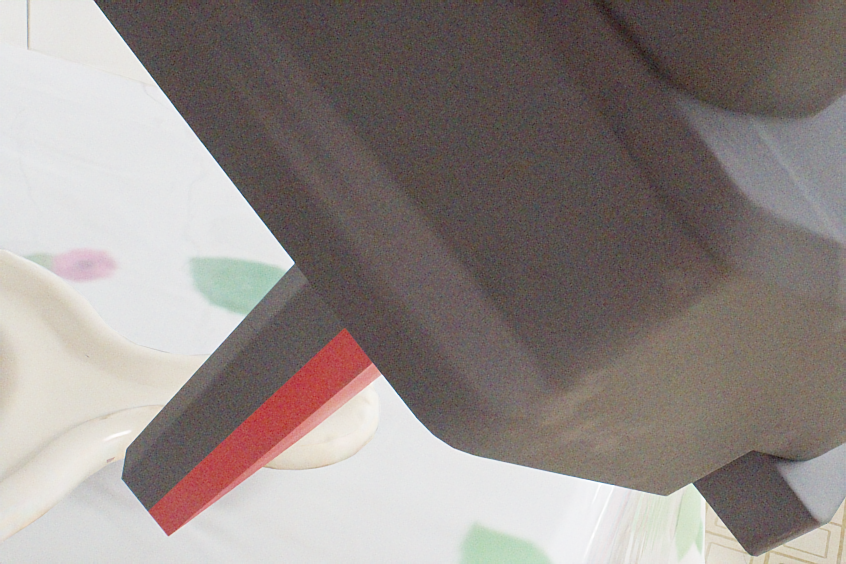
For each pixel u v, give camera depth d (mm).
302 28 58
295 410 91
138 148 264
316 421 113
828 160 60
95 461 157
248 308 223
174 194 251
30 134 257
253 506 181
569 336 59
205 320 217
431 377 64
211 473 103
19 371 167
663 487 74
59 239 227
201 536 173
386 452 199
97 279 219
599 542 222
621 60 53
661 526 335
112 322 210
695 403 65
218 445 100
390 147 58
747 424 68
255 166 63
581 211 55
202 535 173
